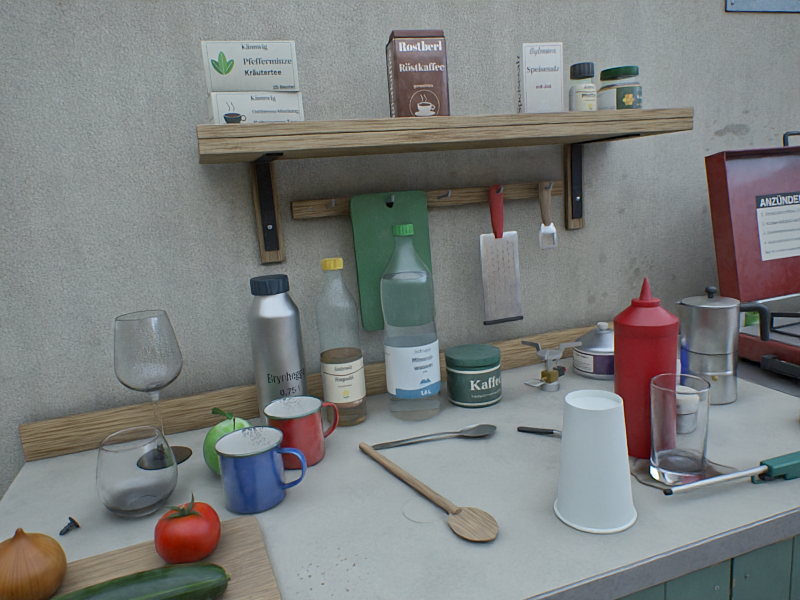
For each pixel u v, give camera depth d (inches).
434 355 37.16
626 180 48.25
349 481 30.35
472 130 34.16
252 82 32.71
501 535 24.77
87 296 36.25
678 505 25.97
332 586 22.37
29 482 33.01
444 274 44.13
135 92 35.31
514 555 23.39
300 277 40.50
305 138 31.07
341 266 36.26
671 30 47.35
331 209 39.42
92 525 28.00
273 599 21.21
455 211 43.59
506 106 43.59
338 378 36.51
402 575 22.70
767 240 45.57
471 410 38.54
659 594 23.33
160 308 37.78
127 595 19.61
